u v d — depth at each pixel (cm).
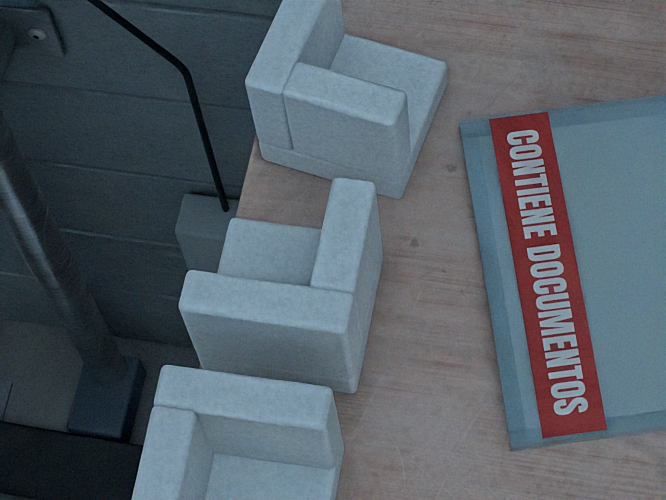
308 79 75.1
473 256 78.6
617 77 82.6
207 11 114.4
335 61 82.0
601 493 72.7
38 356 174.9
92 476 162.3
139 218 147.0
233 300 70.3
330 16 78.9
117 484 161.7
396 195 79.8
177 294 161.0
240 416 67.9
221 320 70.6
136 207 145.0
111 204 145.4
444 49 84.2
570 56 83.4
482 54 83.9
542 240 77.9
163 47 119.5
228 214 137.7
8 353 175.3
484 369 75.9
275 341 71.6
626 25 84.1
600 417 73.6
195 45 118.4
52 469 163.0
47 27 118.2
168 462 67.1
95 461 163.0
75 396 165.7
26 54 124.1
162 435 67.7
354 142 76.5
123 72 123.9
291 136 78.5
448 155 81.3
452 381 75.8
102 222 149.3
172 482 66.7
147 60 121.6
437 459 74.1
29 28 118.8
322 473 72.1
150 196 142.5
